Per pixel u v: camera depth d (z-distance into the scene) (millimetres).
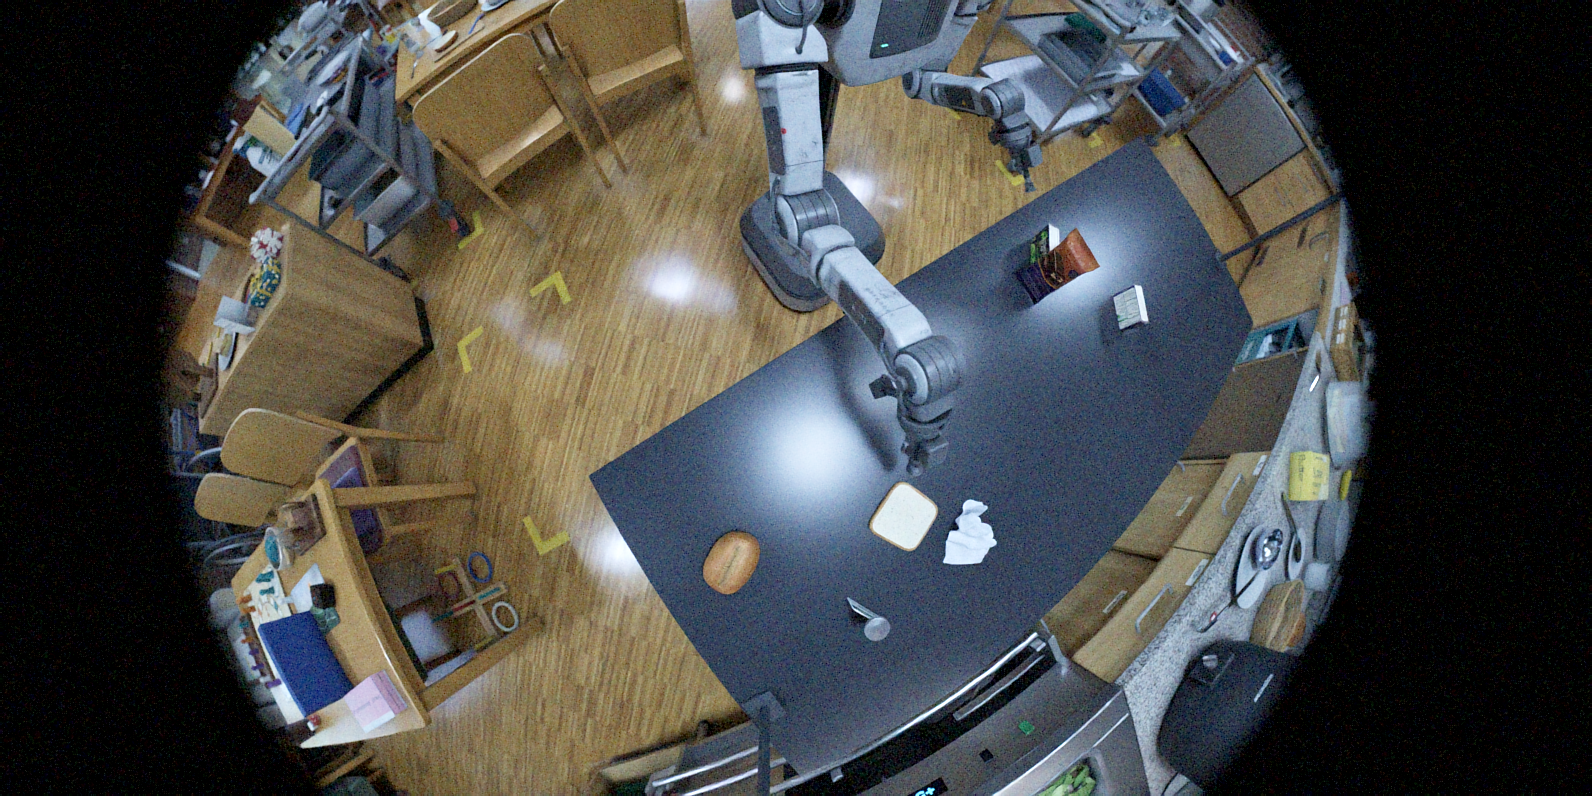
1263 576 435
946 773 535
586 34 917
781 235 586
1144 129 1756
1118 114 1767
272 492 800
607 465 661
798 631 608
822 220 558
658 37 1065
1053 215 750
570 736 1189
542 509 1374
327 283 917
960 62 1786
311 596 551
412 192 1332
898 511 632
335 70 793
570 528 1362
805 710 578
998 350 693
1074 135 1704
